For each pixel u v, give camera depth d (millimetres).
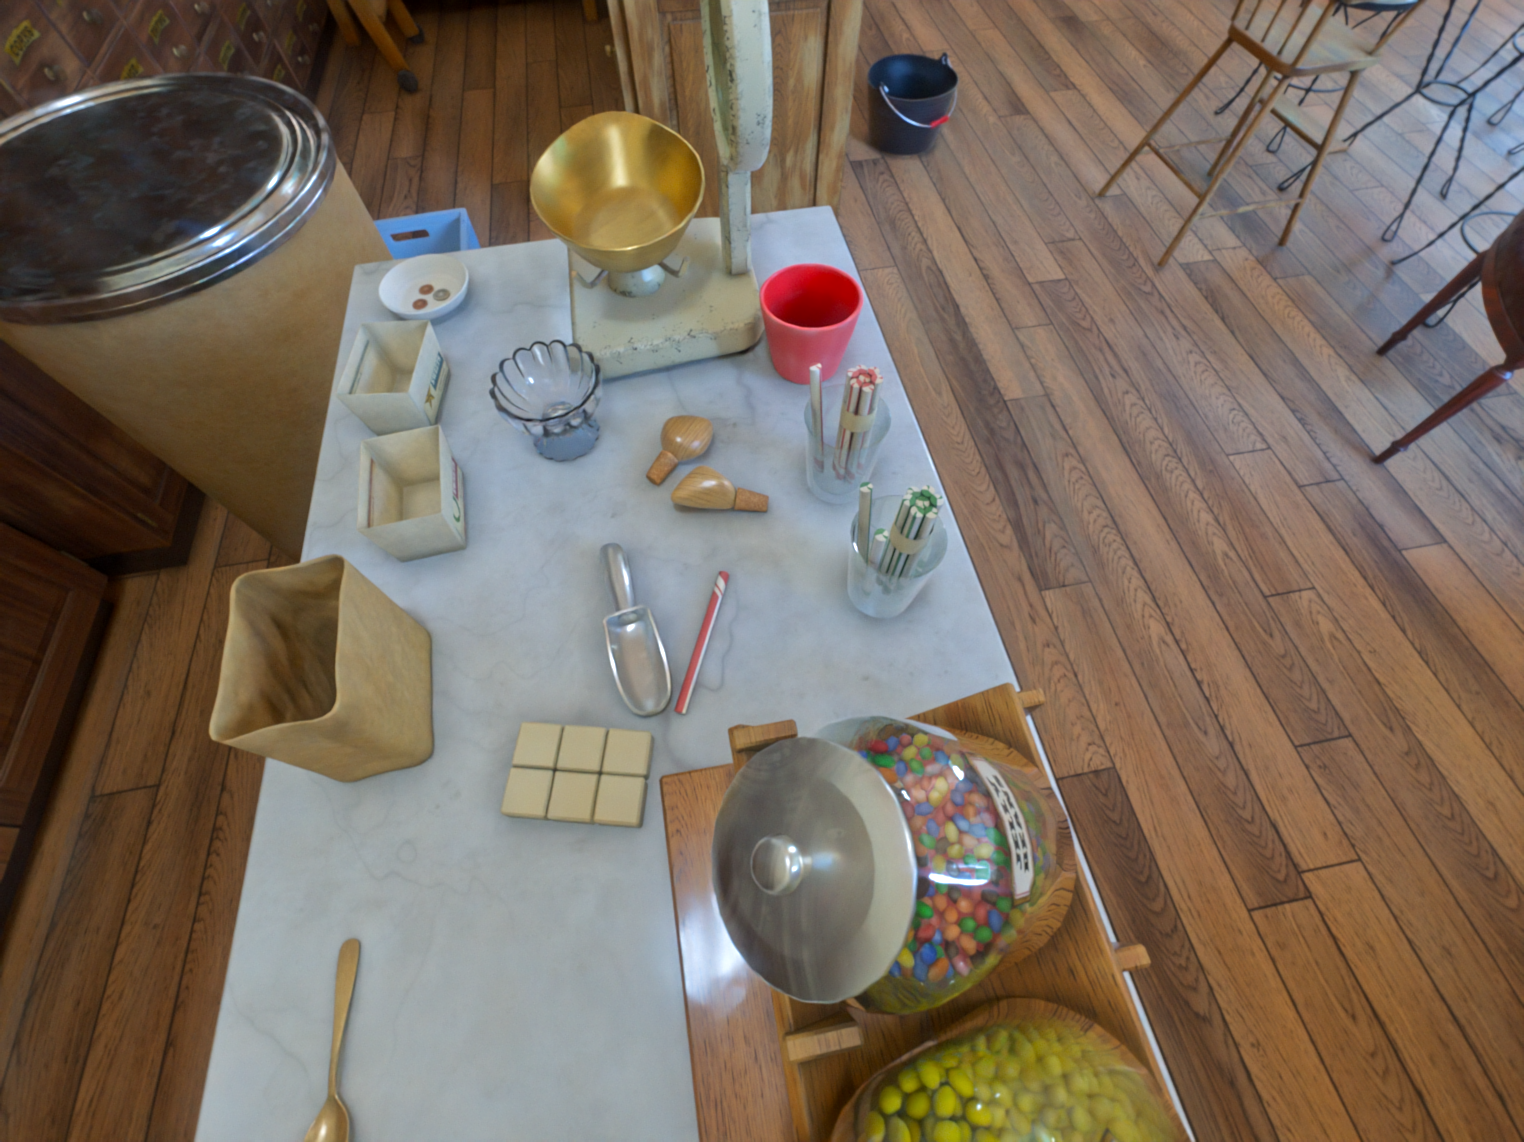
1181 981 1219
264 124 1039
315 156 1008
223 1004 473
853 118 2671
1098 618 1581
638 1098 445
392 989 476
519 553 655
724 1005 461
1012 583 1630
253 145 1010
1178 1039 1177
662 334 734
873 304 2124
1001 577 1638
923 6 3157
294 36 2618
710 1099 435
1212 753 1422
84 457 1404
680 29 1549
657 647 592
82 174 974
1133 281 2173
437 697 584
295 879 512
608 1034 462
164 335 916
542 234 2317
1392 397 1917
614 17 1518
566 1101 444
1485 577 1626
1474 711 1463
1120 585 1624
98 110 1061
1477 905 1278
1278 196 2396
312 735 449
